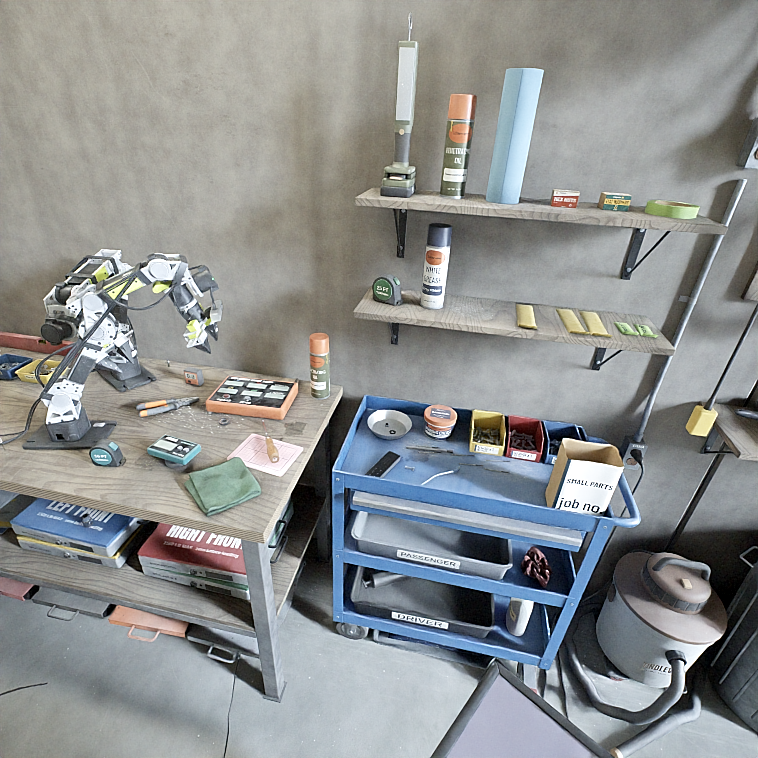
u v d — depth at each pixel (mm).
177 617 1396
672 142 1108
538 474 1366
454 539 1542
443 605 1681
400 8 1088
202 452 1286
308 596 1865
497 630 1610
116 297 1158
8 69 1347
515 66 1097
